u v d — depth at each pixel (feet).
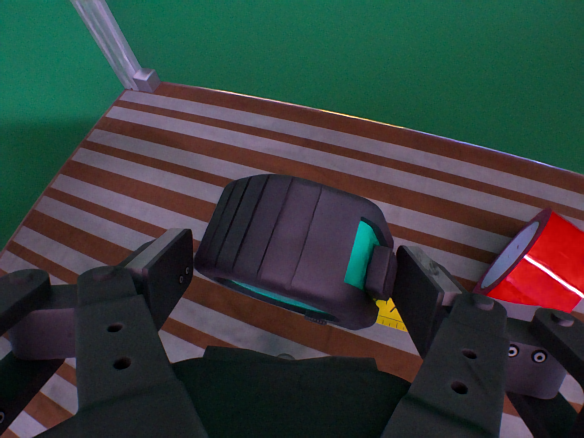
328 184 1.255
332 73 1.243
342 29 1.062
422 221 1.146
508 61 0.932
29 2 1.060
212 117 1.488
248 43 1.255
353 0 0.959
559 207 1.118
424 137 1.324
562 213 1.106
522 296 0.731
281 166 1.316
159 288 0.295
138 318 0.170
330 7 1.007
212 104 1.530
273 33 1.174
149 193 1.314
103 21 1.306
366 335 0.983
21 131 1.203
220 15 1.178
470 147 1.280
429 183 1.217
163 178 1.344
